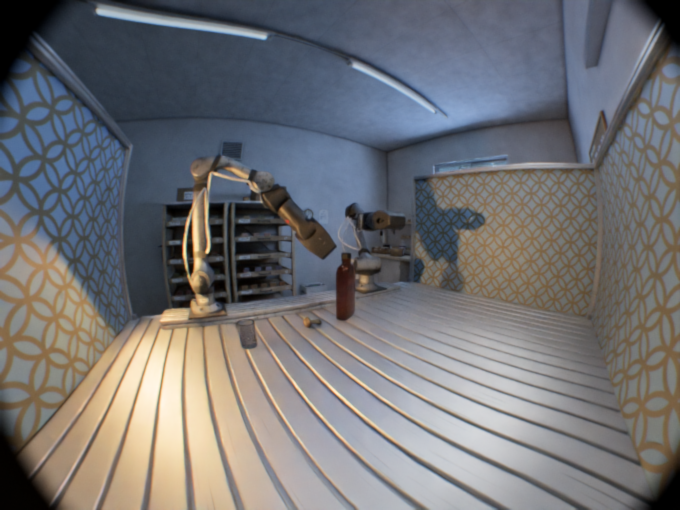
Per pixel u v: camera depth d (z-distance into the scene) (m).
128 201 1.484
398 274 2.949
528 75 0.928
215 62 1.021
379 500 0.125
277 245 2.763
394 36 0.969
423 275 1.212
